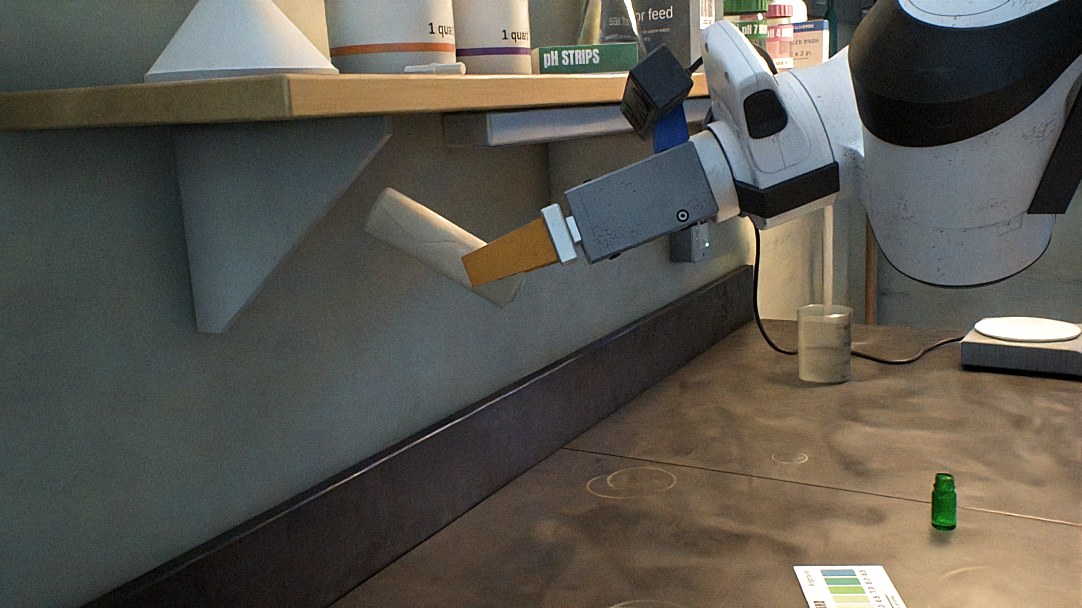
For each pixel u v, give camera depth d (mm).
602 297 1339
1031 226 528
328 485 856
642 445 1203
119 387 693
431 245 614
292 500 828
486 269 611
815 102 587
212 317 730
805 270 2223
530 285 1170
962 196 506
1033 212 518
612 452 1184
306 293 844
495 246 608
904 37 472
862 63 494
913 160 503
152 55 703
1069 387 1347
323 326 864
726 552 914
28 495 640
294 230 674
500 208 1104
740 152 599
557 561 913
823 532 946
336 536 863
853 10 2389
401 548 944
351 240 890
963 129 475
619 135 1130
